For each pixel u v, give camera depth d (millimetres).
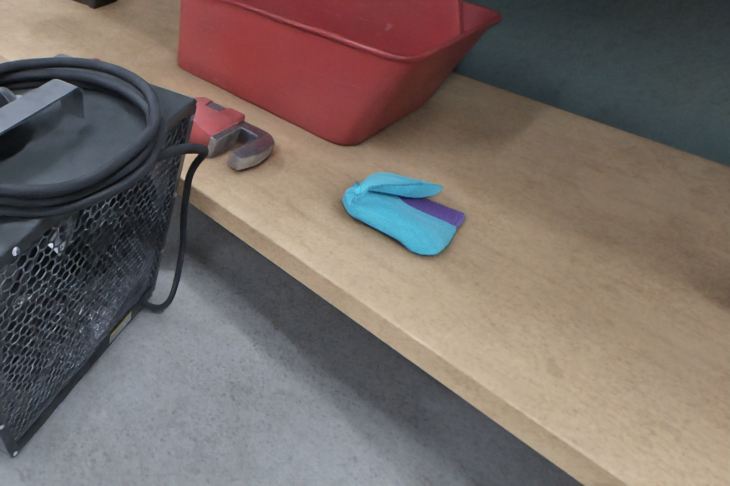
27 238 246
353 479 437
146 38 738
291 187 462
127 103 345
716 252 405
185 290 601
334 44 456
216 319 568
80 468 440
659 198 459
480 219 432
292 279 617
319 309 582
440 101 600
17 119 274
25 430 430
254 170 482
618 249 406
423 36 479
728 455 278
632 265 392
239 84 583
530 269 386
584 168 495
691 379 315
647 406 300
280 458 450
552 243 410
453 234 410
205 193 453
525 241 411
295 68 506
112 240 381
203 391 499
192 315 572
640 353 329
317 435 467
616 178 483
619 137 542
